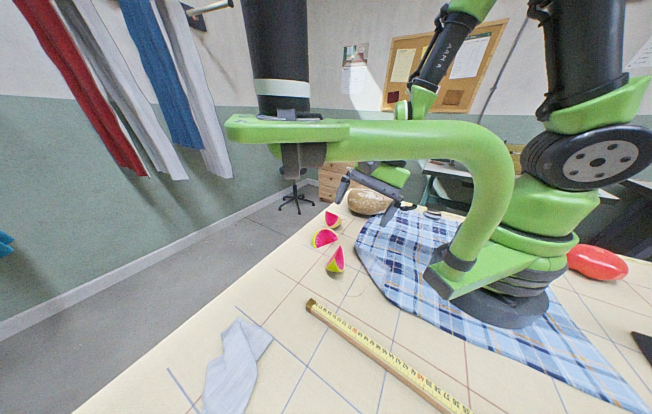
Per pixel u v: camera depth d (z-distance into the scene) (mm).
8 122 908
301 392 242
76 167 1080
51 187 1037
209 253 1625
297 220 2116
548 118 232
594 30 191
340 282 386
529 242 264
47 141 991
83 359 988
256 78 85
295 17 75
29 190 992
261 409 229
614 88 201
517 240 271
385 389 247
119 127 869
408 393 245
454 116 1734
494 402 244
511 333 315
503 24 1380
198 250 1654
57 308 1181
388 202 589
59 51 849
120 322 1133
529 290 290
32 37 903
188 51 1022
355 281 390
